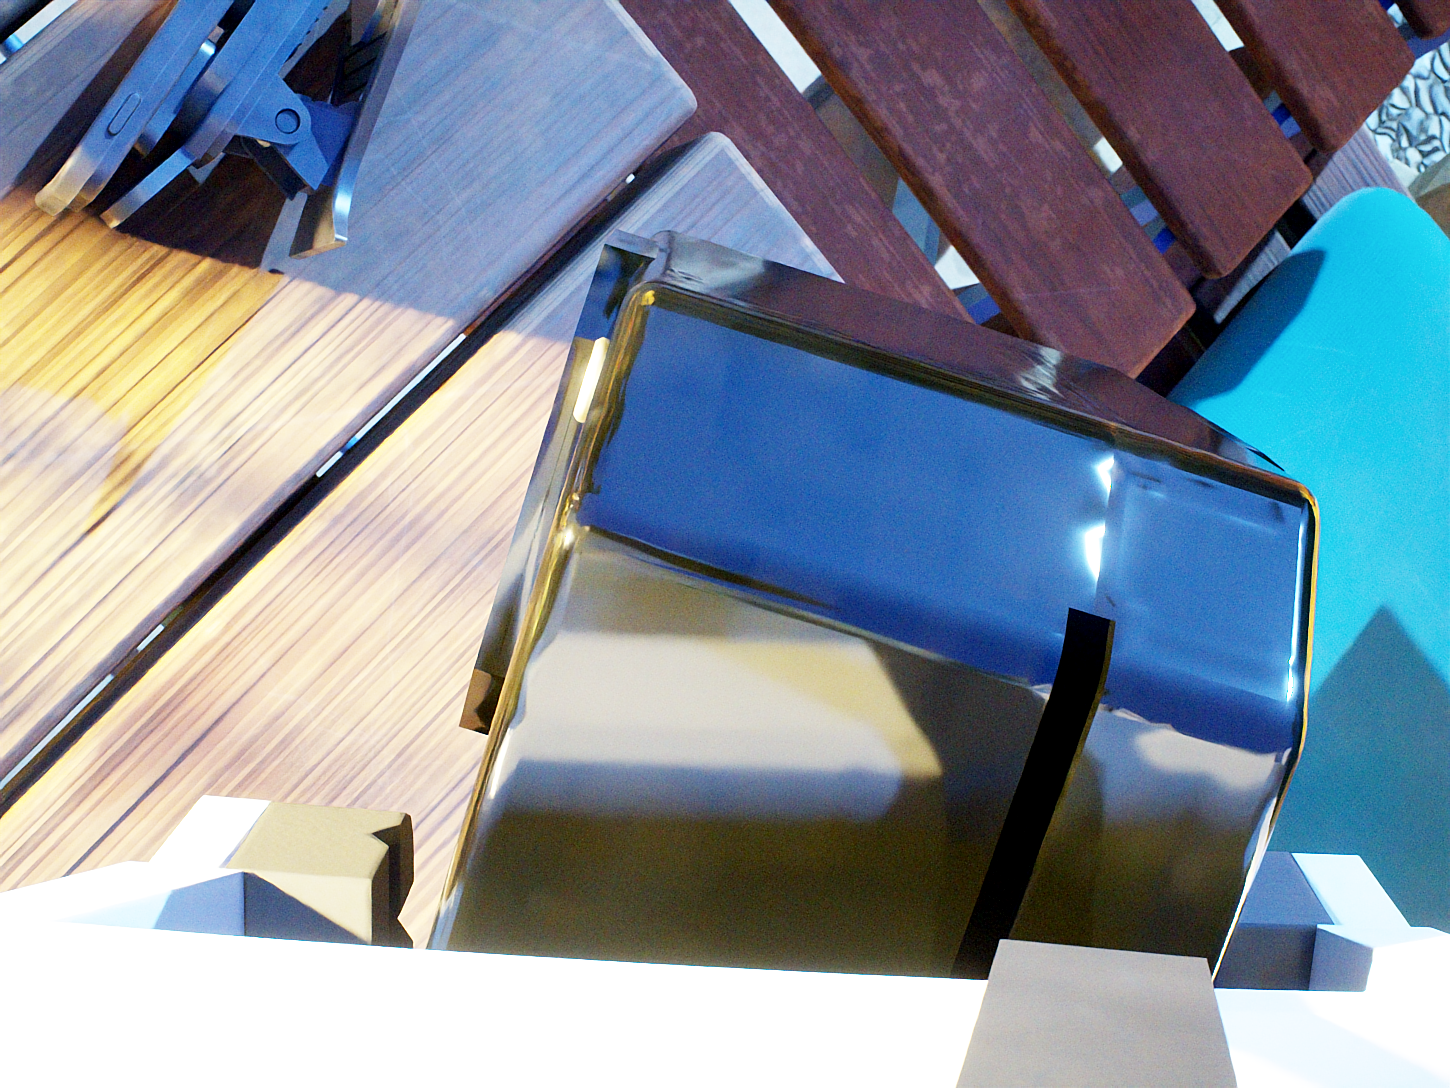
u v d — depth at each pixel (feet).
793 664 0.408
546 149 1.082
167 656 0.999
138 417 0.991
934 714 0.410
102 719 0.986
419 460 1.051
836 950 0.418
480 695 0.515
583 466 0.412
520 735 0.411
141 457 0.991
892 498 0.421
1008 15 3.985
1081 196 2.293
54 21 0.983
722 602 0.406
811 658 0.408
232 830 0.488
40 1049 0.305
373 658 1.038
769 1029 0.326
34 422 0.970
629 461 0.412
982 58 2.245
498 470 1.068
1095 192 2.301
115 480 0.986
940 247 4.032
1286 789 0.416
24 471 0.968
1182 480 0.438
